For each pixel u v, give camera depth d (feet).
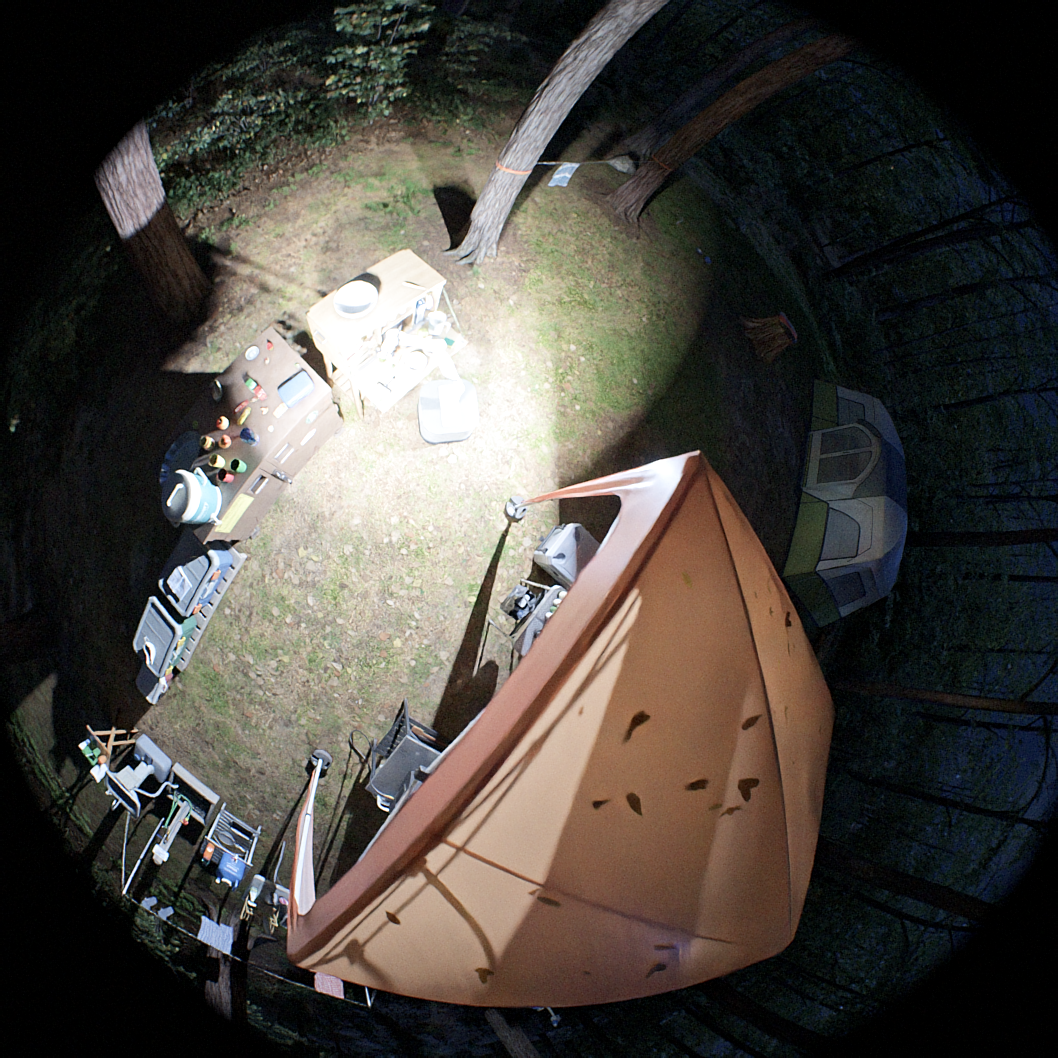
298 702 6.902
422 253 8.446
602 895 2.146
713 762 2.739
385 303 4.947
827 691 5.976
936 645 19.839
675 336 13.311
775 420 17.077
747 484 15.150
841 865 8.623
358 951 1.354
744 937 1.570
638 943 1.809
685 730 2.863
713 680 2.993
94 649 3.016
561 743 2.683
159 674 3.871
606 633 2.956
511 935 1.913
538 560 9.653
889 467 14.379
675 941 1.749
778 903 1.749
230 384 4.241
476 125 8.347
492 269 9.565
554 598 7.499
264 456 4.724
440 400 7.964
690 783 2.687
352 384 6.266
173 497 3.095
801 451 18.672
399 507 8.454
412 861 2.033
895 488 13.907
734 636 3.093
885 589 14.376
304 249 6.539
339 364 5.479
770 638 3.884
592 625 2.918
